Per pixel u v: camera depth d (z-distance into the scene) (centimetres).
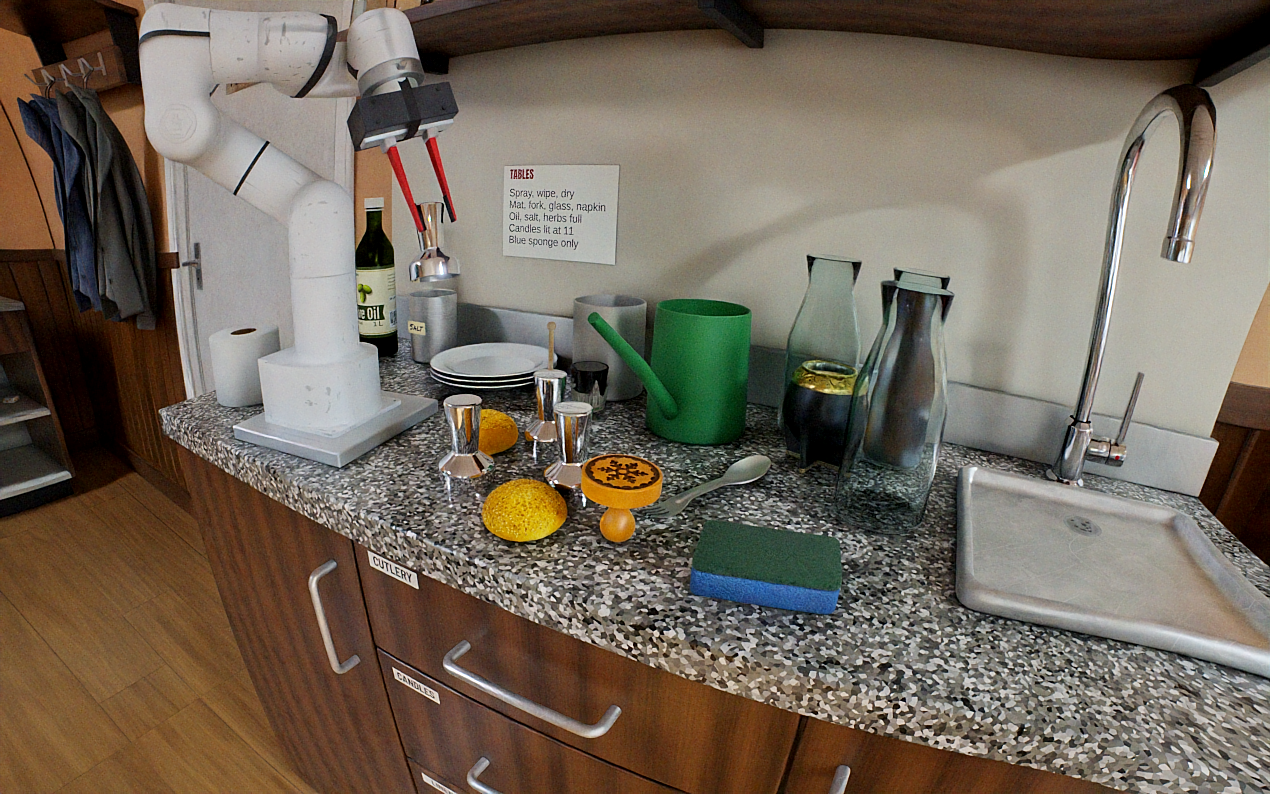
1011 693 34.4
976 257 69.4
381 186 112.2
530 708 48.3
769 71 73.4
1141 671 34.6
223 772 107.0
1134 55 51.8
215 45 47.8
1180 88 39.5
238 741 116.0
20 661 126.9
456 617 54.9
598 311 81.0
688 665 41.6
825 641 40.6
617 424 77.6
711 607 44.2
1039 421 70.4
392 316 101.0
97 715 114.4
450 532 51.8
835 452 65.7
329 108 112.5
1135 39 48.0
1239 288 54.7
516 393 86.9
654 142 83.4
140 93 150.4
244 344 74.0
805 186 76.4
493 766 61.5
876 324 77.8
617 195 88.1
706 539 47.4
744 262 83.2
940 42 62.5
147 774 102.9
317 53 53.8
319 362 65.3
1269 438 59.2
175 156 50.3
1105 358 64.9
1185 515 52.8
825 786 42.3
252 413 74.6
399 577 57.1
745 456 70.2
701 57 76.5
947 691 35.3
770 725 42.7
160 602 156.3
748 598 44.3
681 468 66.5
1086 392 61.5
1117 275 56.2
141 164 161.0
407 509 54.8
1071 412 68.0
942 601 44.7
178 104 48.0
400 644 61.4
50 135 153.7
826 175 74.8
